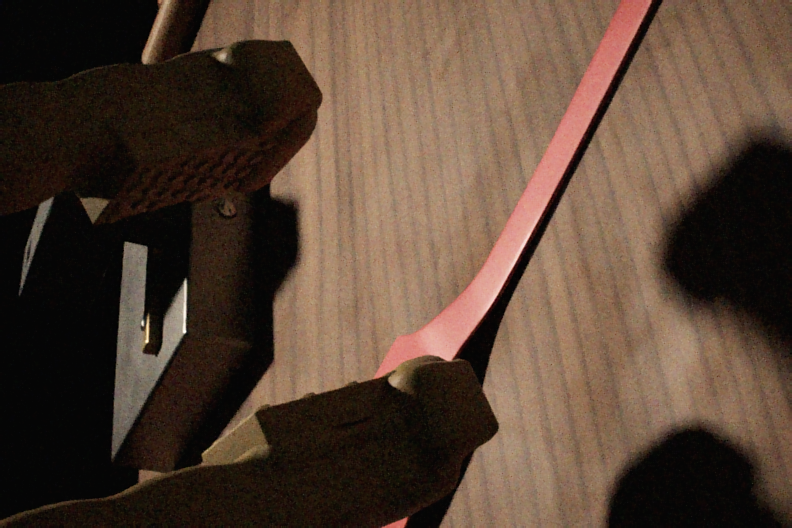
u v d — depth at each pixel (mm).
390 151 299
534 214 221
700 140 180
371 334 286
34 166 154
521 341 219
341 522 154
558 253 213
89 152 162
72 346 1594
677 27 192
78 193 172
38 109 158
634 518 175
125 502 137
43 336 1518
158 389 380
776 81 165
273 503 150
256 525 146
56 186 164
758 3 172
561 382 203
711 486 160
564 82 224
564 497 194
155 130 167
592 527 184
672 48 192
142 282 433
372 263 295
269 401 346
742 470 155
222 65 180
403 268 276
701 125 180
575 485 192
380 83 317
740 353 161
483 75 258
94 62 1547
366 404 166
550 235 217
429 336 241
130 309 444
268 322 363
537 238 221
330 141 345
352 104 334
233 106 179
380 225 295
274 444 152
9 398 1617
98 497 2780
